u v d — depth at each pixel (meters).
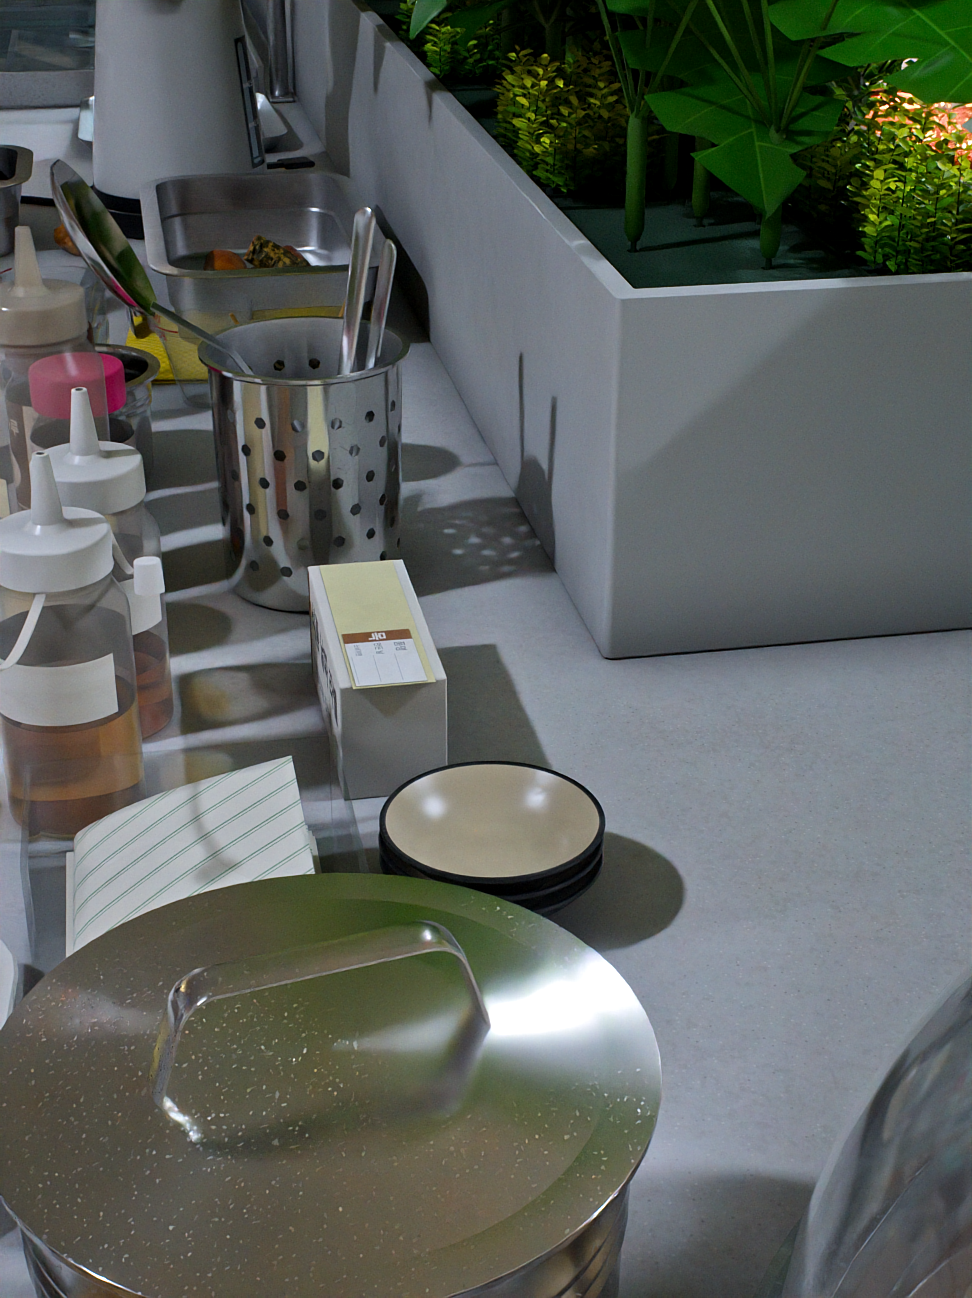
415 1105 0.439
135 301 0.958
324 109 1.958
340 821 0.801
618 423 0.879
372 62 1.573
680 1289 0.567
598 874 0.724
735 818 0.805
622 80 0.963
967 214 0.933
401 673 0.800
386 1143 0.427
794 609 0.943
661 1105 0.641
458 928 0.506
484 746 0.859
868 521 0.928
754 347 0.875
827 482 0.914
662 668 0.929
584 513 0.949
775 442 0.899
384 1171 0.420
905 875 0.766
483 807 0.761
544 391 1.018
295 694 0.903
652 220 1.065
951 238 0.921
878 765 0.845
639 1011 0.476
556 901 0.730
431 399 1.282
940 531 0.939
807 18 0.894
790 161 0.941
